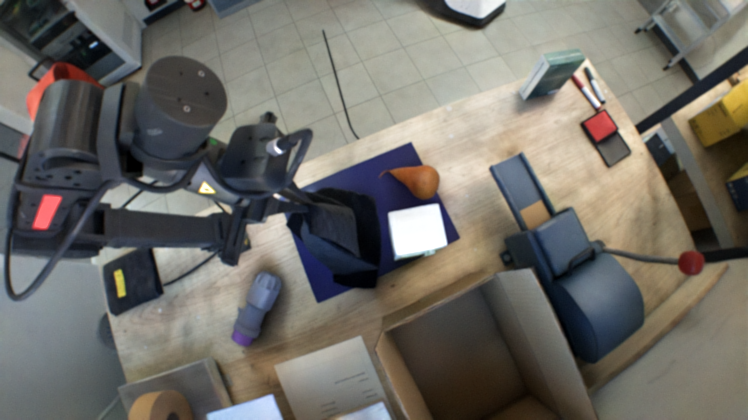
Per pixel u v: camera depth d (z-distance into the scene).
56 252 0.144
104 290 0.615
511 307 0.461
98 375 1.104
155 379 0.520
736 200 0.533
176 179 0.223
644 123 0.699
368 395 0.558
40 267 1.020
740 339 0.320
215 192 0.249
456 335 0.582
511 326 0.497
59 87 0.143
